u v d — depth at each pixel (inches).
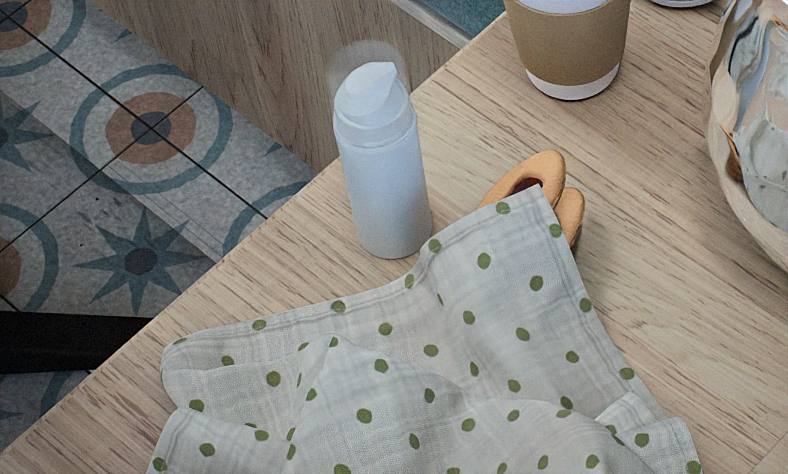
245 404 38.73
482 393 39.04
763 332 39.53
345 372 37.77
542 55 41.57
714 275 40.31
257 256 41.23
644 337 39.64
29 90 82.64
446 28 61.50
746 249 40.59
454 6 59.98
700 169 41.71
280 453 37.42
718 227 40.92
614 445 36.87
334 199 41.87
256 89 75.17
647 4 44.15
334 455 37.18
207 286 40.91
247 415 38.66
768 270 40.29
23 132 81.50
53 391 74.90
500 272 38.83
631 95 42.84
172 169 80.04
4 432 74.09
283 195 79.03
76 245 78.37
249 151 80.29
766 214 37.17
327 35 68.39
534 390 38.35
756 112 36.16
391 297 40.37
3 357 73.92
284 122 75.23
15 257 78.25
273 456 37.43
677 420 38.01
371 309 40.31
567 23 40.52
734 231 40.84
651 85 42.95
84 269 77.74
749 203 37.36
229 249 77.81
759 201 37.09
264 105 75.55
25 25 84.53
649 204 41.32
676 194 41.41
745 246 40.63
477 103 42.98
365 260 41.01
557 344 39.07
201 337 39.93
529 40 41.39
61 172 80.30
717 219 41.02
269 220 41.71
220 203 79.01
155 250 78.01
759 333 39.53
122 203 79.30
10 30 84.43
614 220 41.16
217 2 72.89
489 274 38.81
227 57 75.23
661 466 37.67
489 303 38.72
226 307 40.61
